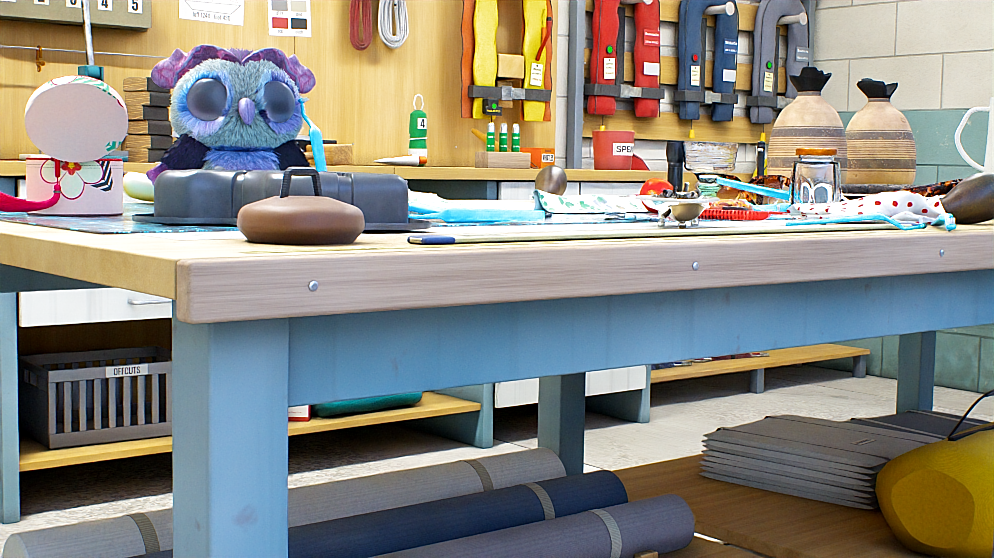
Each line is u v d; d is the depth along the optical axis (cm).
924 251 147.5
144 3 363.3
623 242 121.5
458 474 227.2
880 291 156.1
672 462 288.9
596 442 409.6
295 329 105.1
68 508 321.3
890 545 227.5
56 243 109.8
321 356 106.9
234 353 99.5
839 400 492.1
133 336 378.8
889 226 157.5
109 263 101.1
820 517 245.1
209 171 135.3
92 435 328.9
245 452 100.8
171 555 179.1
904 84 534.8
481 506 211.3
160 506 324.8
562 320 123.6
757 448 266.2
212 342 98.4
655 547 214.1
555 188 243.1
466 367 116.6
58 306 308.3
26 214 152.4
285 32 402.2
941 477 216.3
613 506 214.1
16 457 306.5
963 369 519.2
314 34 408.9
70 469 361.5
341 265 98.1
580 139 480.4
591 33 486.5
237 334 99.6
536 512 216.7
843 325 152.0
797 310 146.2
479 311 117.1
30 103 140.5
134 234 120.3
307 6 406.4
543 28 452.0
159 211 135.6
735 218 173.5
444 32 440.8
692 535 219.4
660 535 214.1
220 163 171.6
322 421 365.0
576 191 411.1
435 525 204.1
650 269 119.4
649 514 214.2
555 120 475.6
